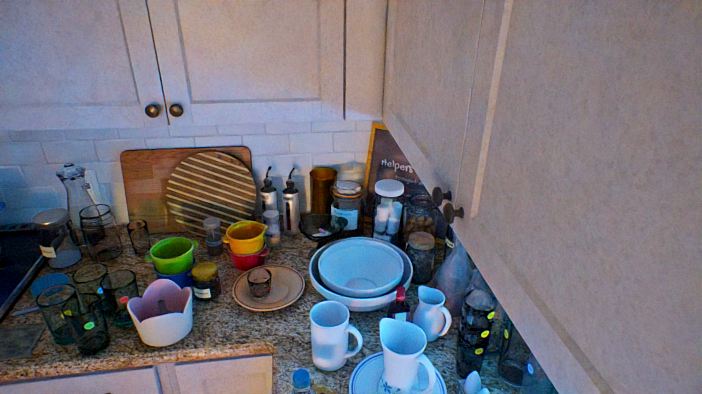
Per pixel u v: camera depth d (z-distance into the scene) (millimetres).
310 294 1294
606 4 381
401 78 1039
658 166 336
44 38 1038
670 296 333
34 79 1074
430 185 849
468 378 945
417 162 926
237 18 1078
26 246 1442
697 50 301
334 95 1191
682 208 318
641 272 358
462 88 674
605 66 385
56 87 1089
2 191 1498
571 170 438
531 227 515
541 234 496
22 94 1085
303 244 1517
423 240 1304
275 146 1565
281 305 1220
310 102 1190
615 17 371
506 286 569
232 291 1265
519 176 535
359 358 1093
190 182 1503
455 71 714
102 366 1079
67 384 1110
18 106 1092
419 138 925
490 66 580
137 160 1487
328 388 1003
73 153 1473
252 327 1177
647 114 344
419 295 1115
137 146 1494
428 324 1107
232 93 1156
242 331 1164
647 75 342
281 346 1122
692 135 308
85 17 1031
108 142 1474
